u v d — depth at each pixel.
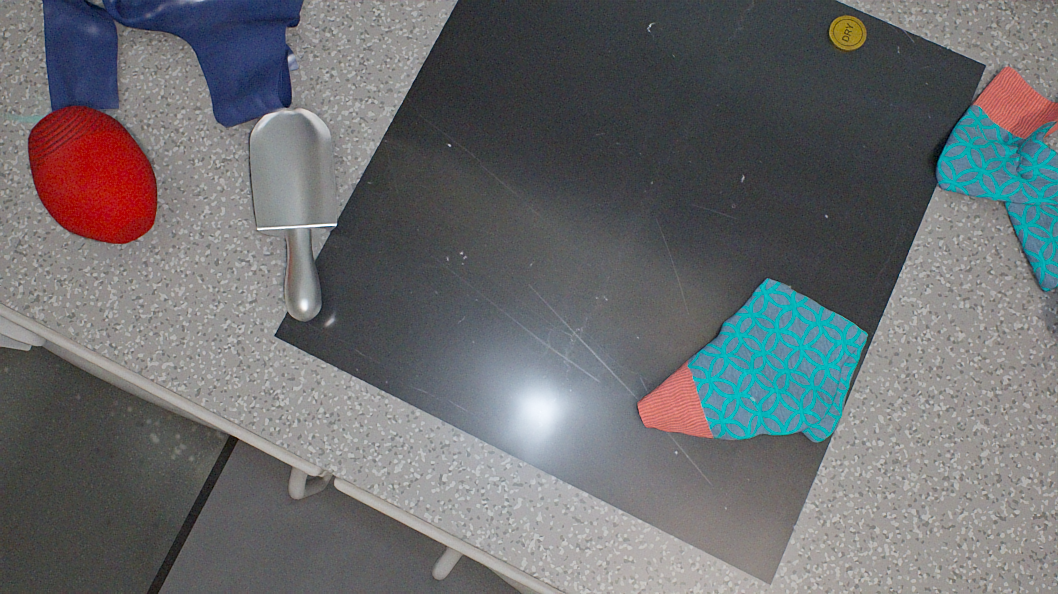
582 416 0.490
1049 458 0.486
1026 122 0.521
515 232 0.511
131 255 0.511
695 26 0.536
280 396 0.495
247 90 0.503
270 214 0.502
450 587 1.334
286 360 0.499
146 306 0.505
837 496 0.483
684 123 0.524
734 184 0.516
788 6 0.539
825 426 0.475
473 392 0.493
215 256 0.511
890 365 0.497
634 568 0.476
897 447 0.488
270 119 0.517
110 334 0.502
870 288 0.504
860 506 0.481
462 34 0.536
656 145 0.521
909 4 0.540
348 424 0.491
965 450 0.487
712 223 0.512
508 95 0.528
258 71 0.508
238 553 1.345
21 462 1.381
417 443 0.489
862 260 0.507
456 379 0.495
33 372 1.409
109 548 1.355
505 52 0.534
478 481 0.485
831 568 0.475
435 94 0.528
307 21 0.540
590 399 0.492
